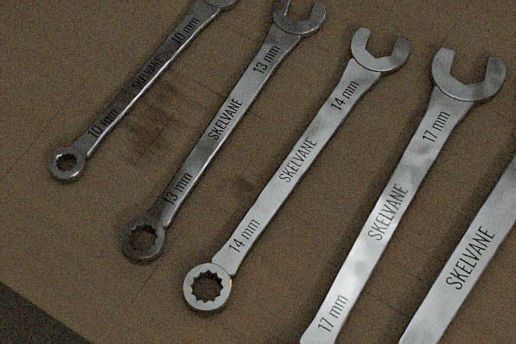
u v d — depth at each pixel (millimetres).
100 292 375
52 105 416
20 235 388
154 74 415
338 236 379
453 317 355
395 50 411
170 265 378
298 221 383
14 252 385
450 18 423
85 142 401
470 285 360
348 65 410
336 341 355
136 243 383
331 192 388
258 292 370
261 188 391
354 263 367
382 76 412
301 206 386
